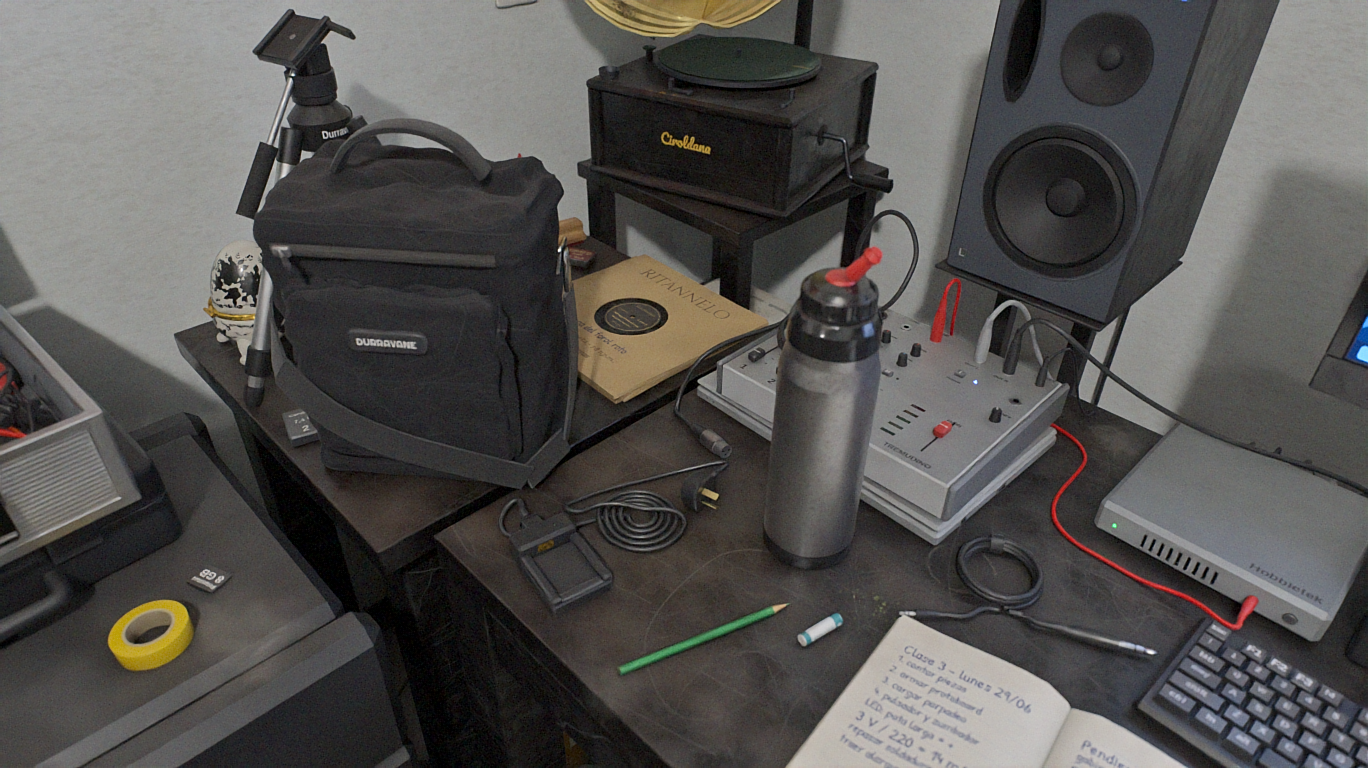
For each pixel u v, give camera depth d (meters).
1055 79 0.932
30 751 0.670
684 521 0.863
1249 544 0.803
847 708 0.689
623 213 1.671
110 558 0.807
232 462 1.311
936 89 1.417
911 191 1.527
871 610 0.784
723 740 0.676
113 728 0.691
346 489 0.903
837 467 0.748
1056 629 0.760
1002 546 0.833
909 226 0.971
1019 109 0.972
